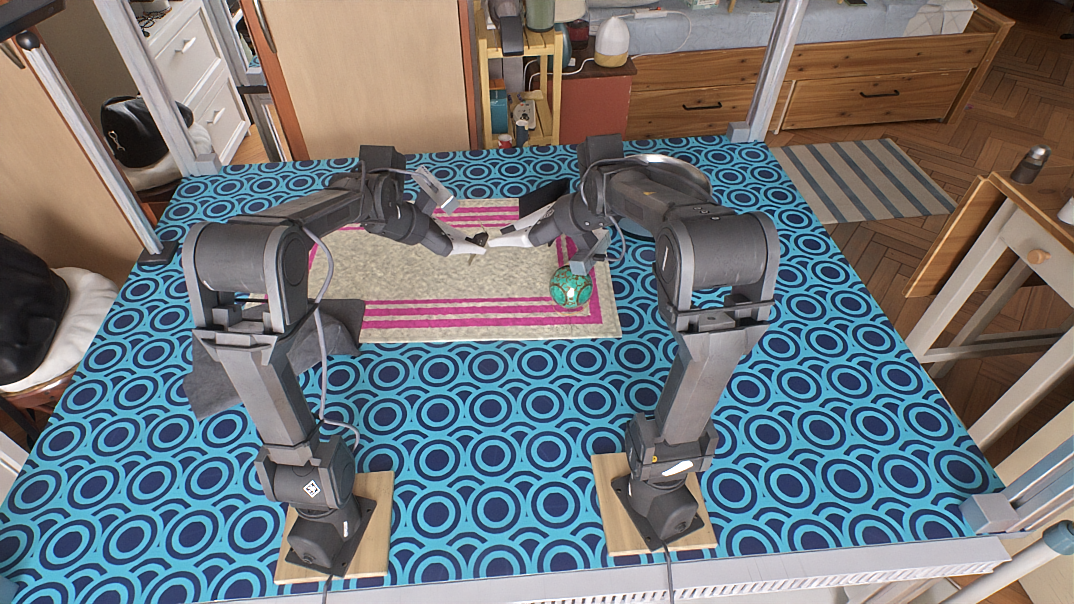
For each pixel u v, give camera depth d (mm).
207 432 866
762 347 952
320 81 1440
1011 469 1279
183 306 1048
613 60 1964
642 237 1134
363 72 1434
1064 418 1150
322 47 1382
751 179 1276
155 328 1013
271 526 765
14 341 1287
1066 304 1972
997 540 733
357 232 1176
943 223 2280
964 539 735
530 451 832
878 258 2151
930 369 1772
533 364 939
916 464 804
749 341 495
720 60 2449
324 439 853
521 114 1678
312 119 1509
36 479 820
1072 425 1135
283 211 553
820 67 2515
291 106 1476
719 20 2371
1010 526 726
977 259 1351
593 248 872
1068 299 1136
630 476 740
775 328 979
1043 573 1224
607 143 779
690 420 581
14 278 1335
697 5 2409
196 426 874
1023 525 721
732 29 2392
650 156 1227
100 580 723
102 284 1502
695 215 491
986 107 2886
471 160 1354
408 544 745
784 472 800
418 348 968
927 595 1325
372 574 712
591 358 945
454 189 1276
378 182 736
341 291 1060
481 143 2276
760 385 900
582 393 898
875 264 2130
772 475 798
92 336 1396
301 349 942
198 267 482
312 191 1284
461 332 985
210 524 769
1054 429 1172
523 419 869
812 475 796
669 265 479
